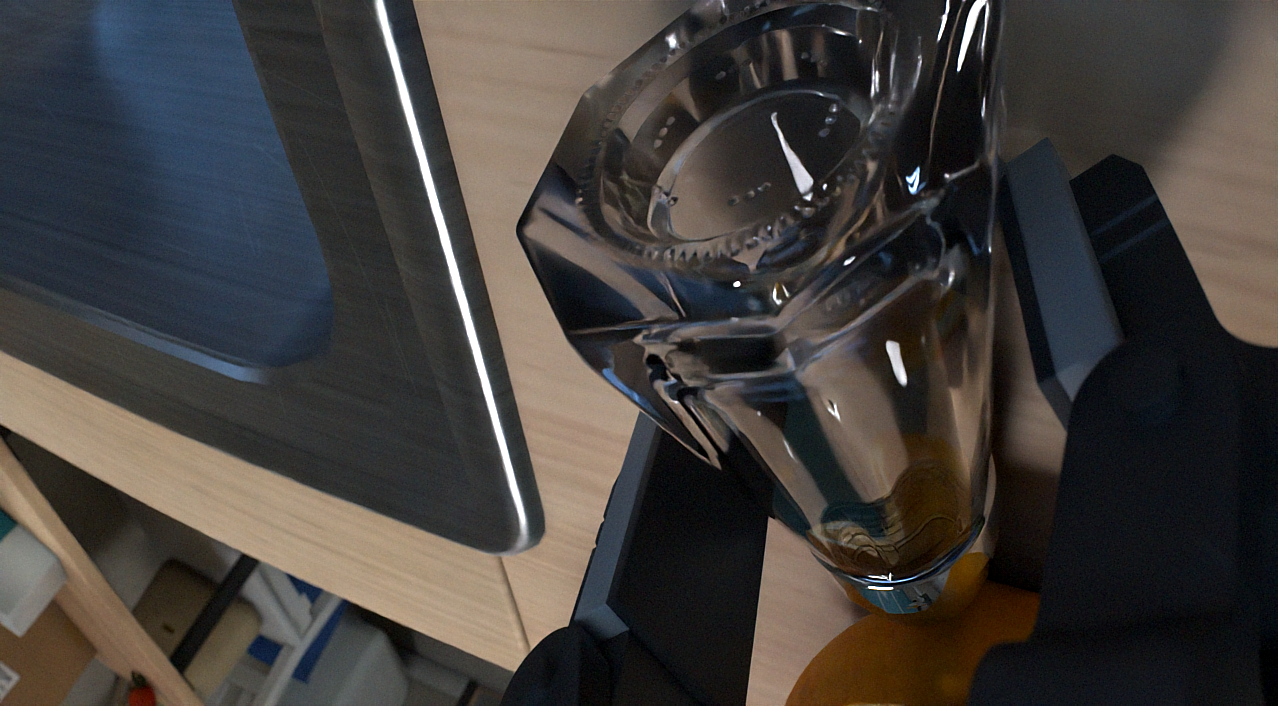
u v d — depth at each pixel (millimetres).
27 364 293
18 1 383
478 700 2940
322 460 224
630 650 90
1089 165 100
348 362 190
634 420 165
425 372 179
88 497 1920
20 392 317
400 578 258
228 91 305
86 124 307
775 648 195
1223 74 87
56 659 1574
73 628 1603
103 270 248
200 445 261
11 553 1249
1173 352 54
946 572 112
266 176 268
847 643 145
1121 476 53
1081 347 65
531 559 217
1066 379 65
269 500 264
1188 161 94
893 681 132
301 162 154
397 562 252
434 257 153
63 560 1276
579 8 115
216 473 269
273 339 220
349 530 252
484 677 2925
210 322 228
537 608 232
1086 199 84
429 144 138
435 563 241
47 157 296
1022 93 98
